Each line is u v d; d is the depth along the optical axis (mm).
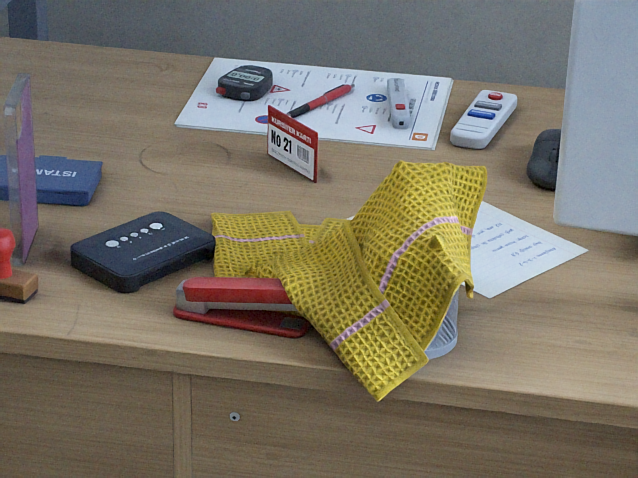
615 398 1560
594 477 1639
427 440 1655
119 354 1626
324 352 1615
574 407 1563
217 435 1696
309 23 3226
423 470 1671
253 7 3232
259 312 1665
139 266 1707
